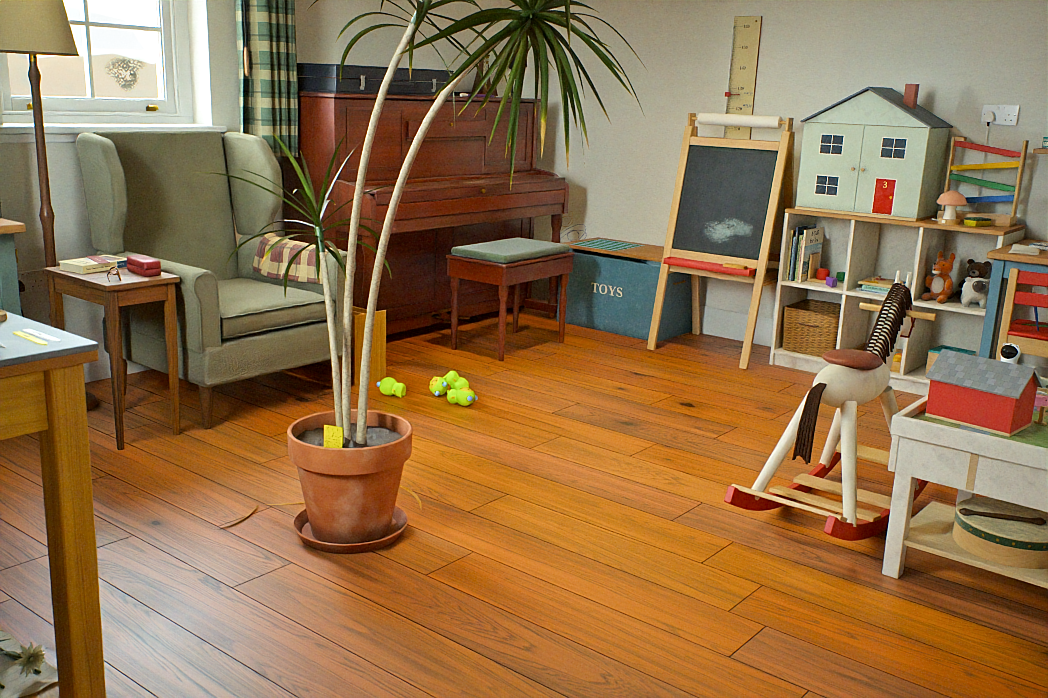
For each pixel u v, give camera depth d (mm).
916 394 4578
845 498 2907
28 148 3951
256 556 2796
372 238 4584
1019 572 2624
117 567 2710
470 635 2436
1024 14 4365
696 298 5465
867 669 2363
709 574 2791
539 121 6066
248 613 2500
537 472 3477
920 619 2600
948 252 4692
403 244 5052
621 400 4321
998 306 4120
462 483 3357
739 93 5218
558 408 4180
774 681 2298
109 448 3555
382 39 5217
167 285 3553
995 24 4440
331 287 4096
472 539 2947
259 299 3912
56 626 1695
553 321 5734
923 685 2309
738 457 3697
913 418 2771
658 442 3821
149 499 3144
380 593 2619
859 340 4945
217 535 2915
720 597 2667
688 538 3010
